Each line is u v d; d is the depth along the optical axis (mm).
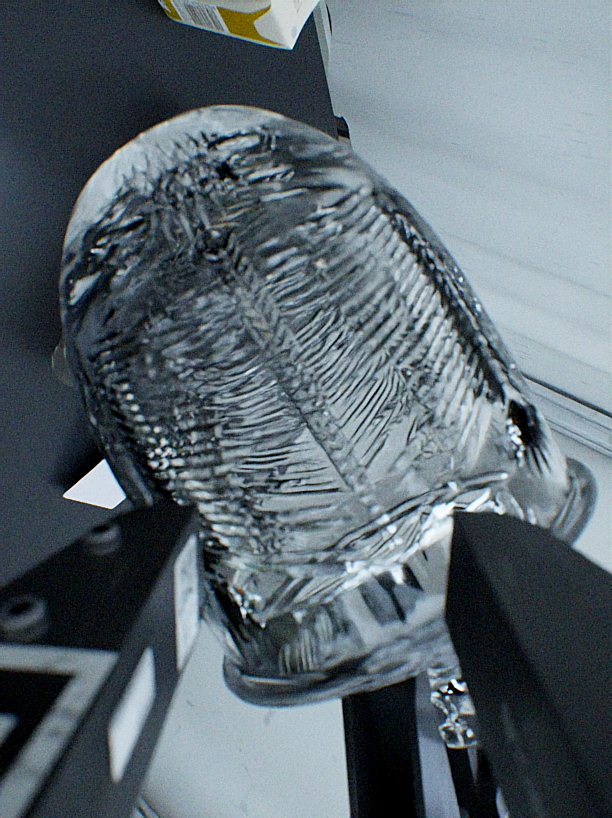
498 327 766
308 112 510
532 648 65
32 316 370
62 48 302
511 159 469
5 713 56
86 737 55
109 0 310
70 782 52
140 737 72
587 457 789
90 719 56
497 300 694
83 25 305
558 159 438
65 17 295
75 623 70
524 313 682
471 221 576
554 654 64
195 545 102
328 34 746
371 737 172
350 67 488
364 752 166
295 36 302
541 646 65
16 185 318
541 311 659
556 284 601
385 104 496
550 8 349
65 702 57
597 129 402
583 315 609
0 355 364
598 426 759
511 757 68
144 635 73
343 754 734
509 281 639
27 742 52
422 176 575
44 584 78
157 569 82
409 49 450
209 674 817
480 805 191
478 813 192
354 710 165
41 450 438
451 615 101
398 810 178
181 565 91
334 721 744
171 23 349
